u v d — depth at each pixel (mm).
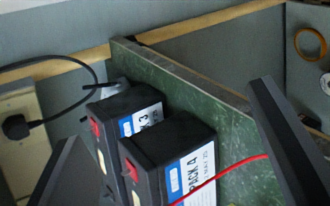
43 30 568
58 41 586
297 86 950
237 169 343
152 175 310
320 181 58
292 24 917
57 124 608
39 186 84
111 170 408
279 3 864
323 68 864
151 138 355
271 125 80
